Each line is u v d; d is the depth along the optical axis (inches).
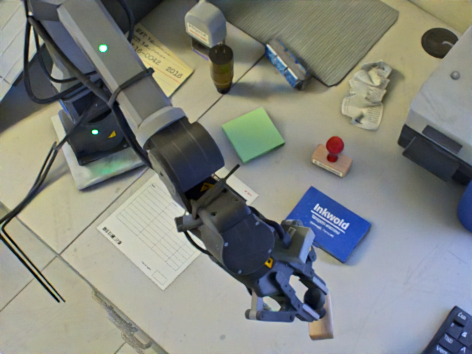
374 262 40.55
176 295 40.00
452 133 39.02
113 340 68.14
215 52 42.97
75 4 27.66
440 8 48.34
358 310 39.28
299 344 38.51
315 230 40.90
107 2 44.53
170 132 26.61
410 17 48.68
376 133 44.49
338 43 47.65
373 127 44.58
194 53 47.80
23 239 73.30
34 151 44.63
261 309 30.49
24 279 71.28
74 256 41.27
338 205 41.59
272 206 42.38
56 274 71.42
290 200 42.52
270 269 29.45
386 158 43.65
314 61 47.02
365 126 44.64
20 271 71.68
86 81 28.15
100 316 69.27
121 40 27.56
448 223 41.53
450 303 39.31
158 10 49.62
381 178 43.02
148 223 42.08
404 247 40.92
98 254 41.28
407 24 48.41
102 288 40.32
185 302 39.79
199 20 43.71
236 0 49.65
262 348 38.47
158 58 47.47
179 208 42.47
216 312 39.47
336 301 39.56
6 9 45.66
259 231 26.23
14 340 68.41
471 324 38.01
